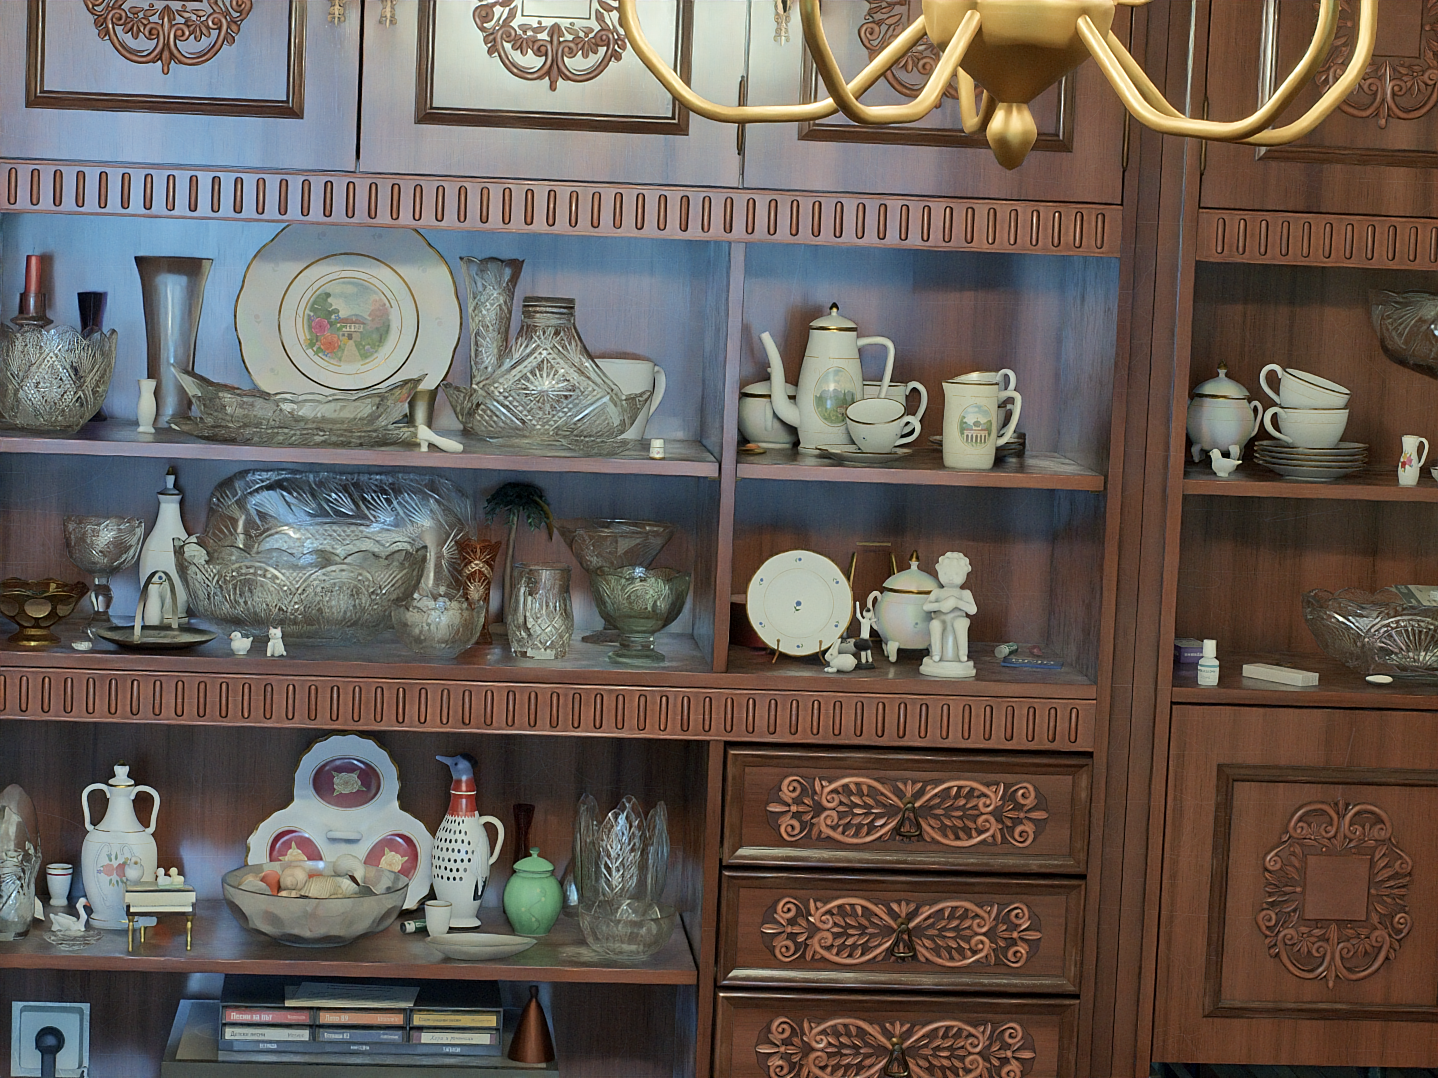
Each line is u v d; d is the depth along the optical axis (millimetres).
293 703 4213
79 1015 4589
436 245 4519
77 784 4558
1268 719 4305
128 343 4502
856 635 4615
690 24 4158
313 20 4127
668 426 4567
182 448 4185
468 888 4449
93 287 4491
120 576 4533
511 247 4527
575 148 4167
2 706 4186
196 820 4575
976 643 4615
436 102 4148
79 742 4552
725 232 4193
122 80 4118
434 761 4590
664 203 4182
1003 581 4623
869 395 4502
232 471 4530
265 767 4574
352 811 4567
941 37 2065
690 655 4389
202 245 4496
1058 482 4270
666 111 4170
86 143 4122
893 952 4276
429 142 4153
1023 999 4305
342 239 4499
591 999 4640
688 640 4526
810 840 4274
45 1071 4572
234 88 4129
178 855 4578
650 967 4307
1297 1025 4350
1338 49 4221
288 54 4126
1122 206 4223
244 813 4579
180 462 4524
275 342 4480
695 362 4561
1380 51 4222
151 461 4521
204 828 4577
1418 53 4225
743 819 4264
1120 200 4223
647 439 4539
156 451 4183
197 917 4476
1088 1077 4336
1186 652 4512
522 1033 4347
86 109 4116
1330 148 4228
